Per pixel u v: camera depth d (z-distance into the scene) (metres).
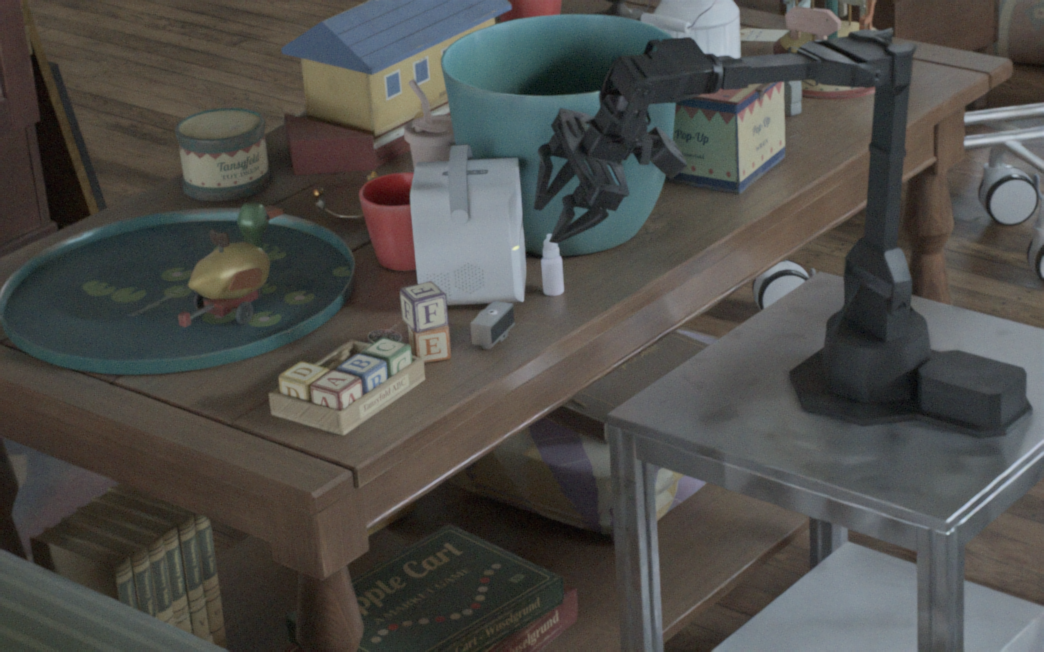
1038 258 4.766
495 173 3.094
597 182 2.863
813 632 3.366
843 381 3.155
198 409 2.949
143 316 3.170
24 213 5.048
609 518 3.697
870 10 3.680
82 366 3.047
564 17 3.359
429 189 3.066
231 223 3.410
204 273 3.100
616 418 3.175
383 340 2.967
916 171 3.731
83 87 6.115
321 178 3.540
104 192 5.527
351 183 3.517
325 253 3.304
